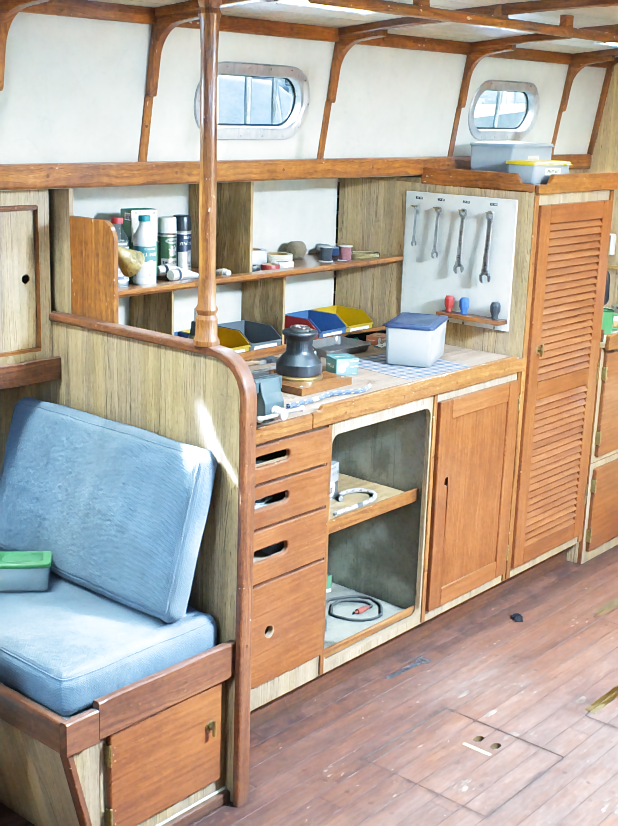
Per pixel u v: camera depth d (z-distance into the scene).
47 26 2.724
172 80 3.059
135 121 3.013
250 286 3.923
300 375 3.319
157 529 2.697
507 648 3.761
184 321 3.782
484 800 2.926
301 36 3.338
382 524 3.724
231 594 2.760
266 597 3.054
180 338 2.744
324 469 3.139
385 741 3.184
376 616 3.635
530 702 3.420
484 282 3.886
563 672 3.610
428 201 3.978
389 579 3.743
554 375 4.011
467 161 4.170
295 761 3.073
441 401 3.524
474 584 3.860
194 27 3.034
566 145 4.698
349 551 3.835
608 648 3.783
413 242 4.046
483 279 3.886
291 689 3.238
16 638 2.612
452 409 3.566
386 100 3.748
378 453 3.686
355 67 3.582
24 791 2.724
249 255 3.564
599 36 3.500
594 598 4.172
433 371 3.602
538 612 4.040
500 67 4.164
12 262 2.932
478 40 3.918
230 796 2.886
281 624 3.123
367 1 2.680
